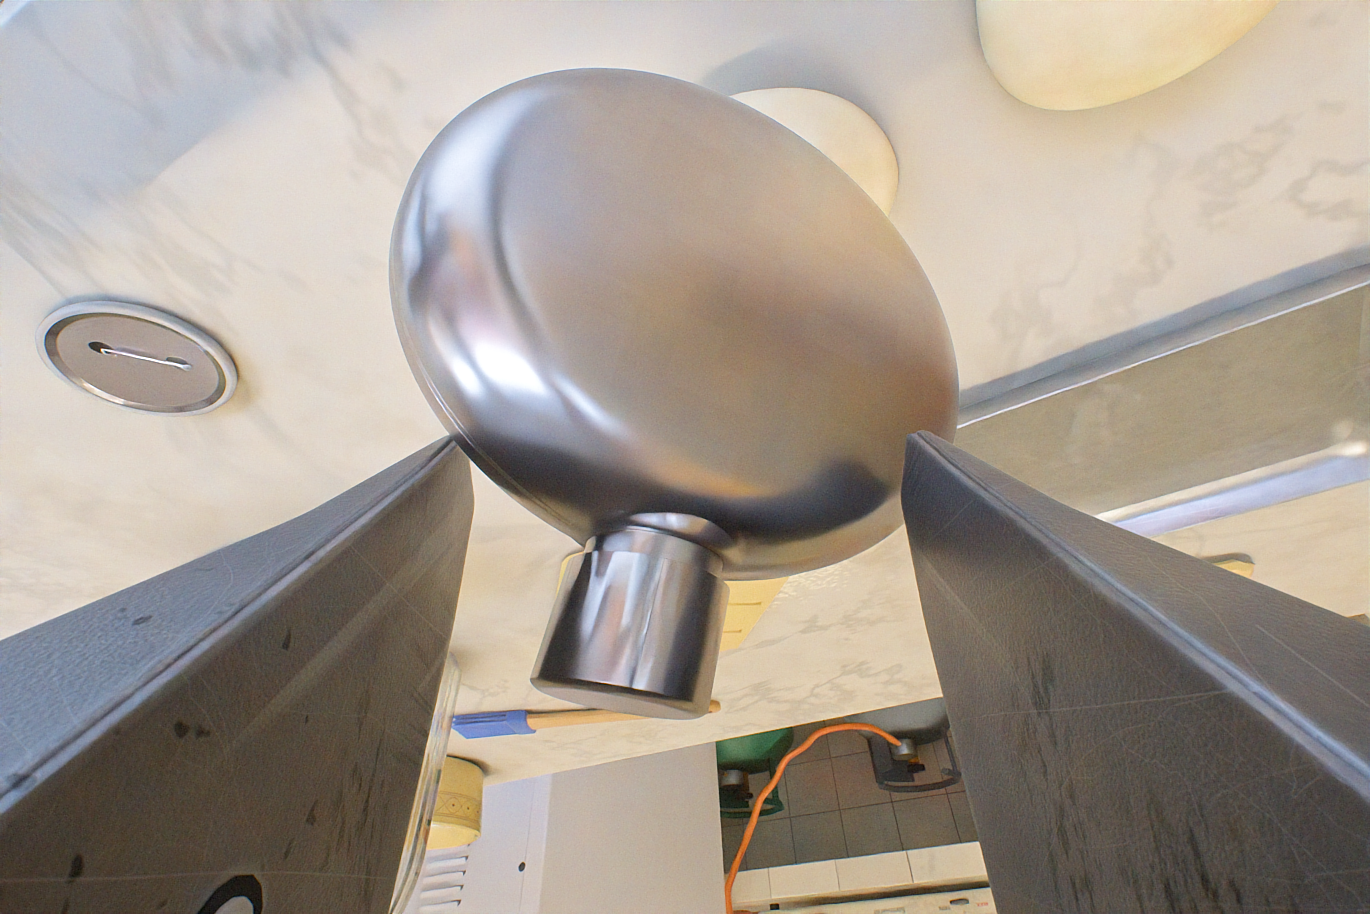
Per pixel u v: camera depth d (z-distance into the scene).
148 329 0.237
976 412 0.280
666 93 0.108
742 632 0.445
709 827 1.294
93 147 0.193
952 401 0.115
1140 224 0.228
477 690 0.522
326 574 0.059
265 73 0.180
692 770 1.331
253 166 0.199
